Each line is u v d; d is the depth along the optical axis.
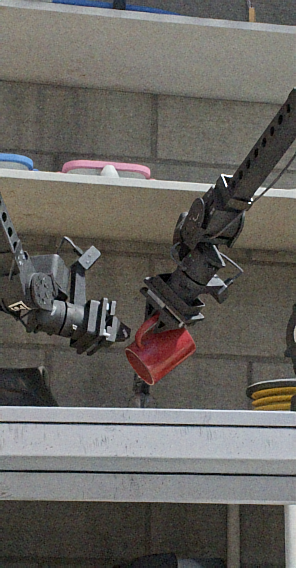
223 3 2.723
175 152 2.617
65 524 2.386
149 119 2.627
